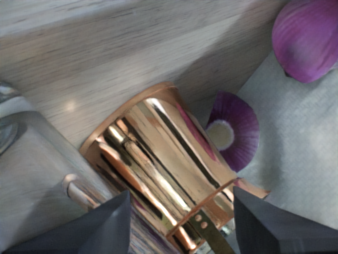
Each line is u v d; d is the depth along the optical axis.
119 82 0.470
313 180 0.692
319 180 0.688
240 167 0.637
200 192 0.497
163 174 0.499
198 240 0.488
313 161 0.686
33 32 0.344
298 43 0.554
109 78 0.453
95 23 0.380
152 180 0.500
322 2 0.554
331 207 0.689
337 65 0.604
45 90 0.402
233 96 0.638
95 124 0.501
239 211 0.276
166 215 0.500
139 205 0.508
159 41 0.462
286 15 0.567
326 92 0.659
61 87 0.414
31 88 0.388
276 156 0.708
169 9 0.433
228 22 0.525
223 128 0.608
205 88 0.618
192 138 0.512
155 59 0.482
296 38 0.554
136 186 0.504
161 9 0.425
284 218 0.246
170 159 0.501
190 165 0.502
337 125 0.662
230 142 0.608
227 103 0.627
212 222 0.485
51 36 0.358
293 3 0.570
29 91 0.390
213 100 0.667
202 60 0.552
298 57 0.558
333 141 0.668
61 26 0.357
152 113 0.508
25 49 0.351
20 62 0.357
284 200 0.717
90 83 0.438
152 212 0.504
